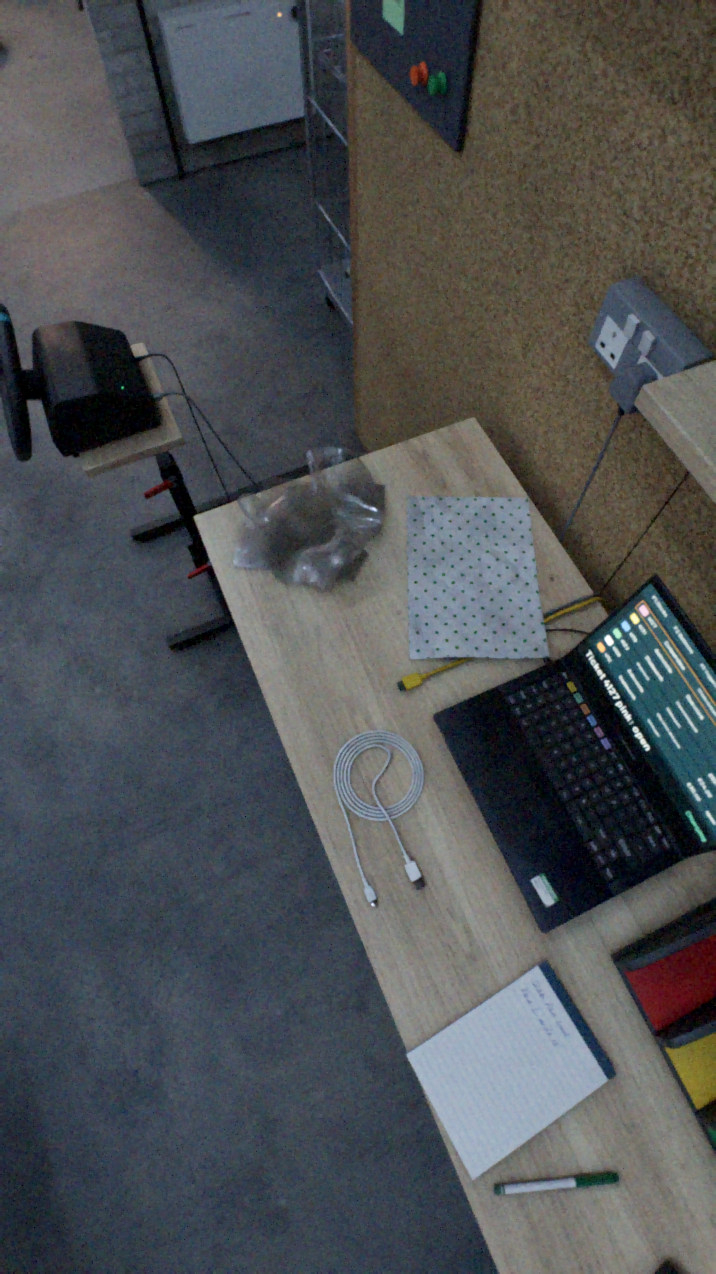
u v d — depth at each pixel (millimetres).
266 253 2508
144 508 1982
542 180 791
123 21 2208
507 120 805
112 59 2295
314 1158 1284
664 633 743
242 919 1484
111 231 2586
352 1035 1381
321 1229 1232
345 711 910
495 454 1105
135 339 2305
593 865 801
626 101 624
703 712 721
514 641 945
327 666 939
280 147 2831
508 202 874
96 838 1563
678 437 477
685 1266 640
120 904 1498
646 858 804
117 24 2208
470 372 1182
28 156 2849
